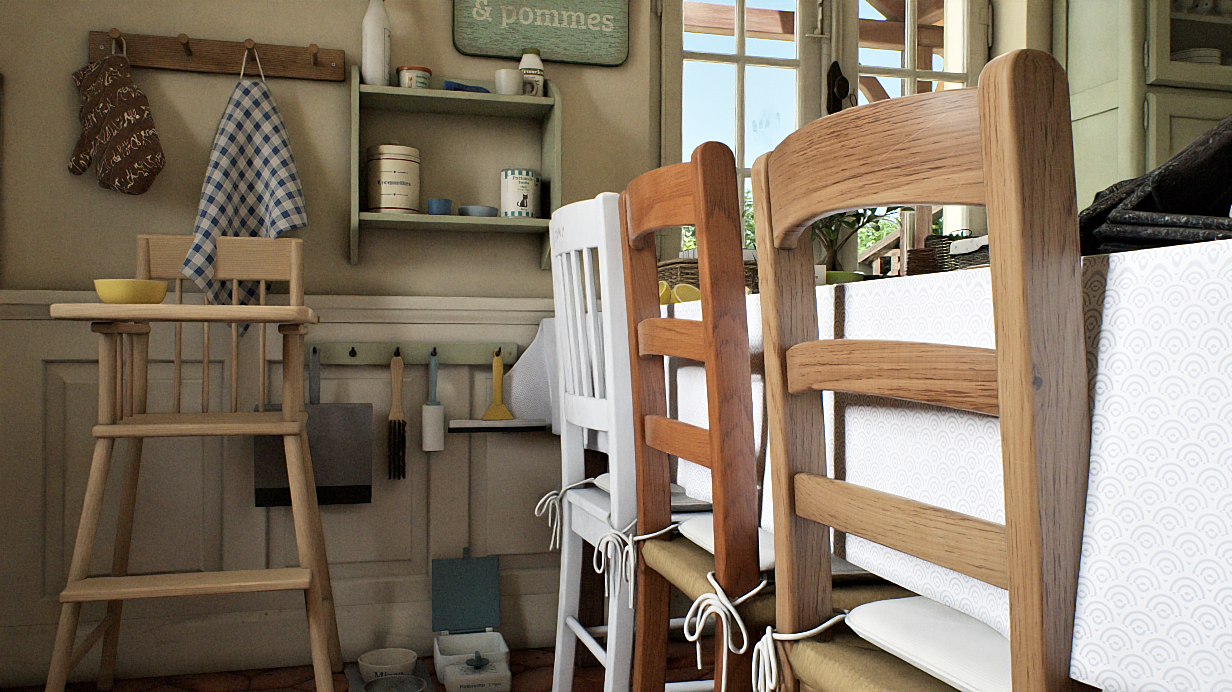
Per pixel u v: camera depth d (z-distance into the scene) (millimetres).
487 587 2289
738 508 1061
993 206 599
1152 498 559
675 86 2636
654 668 1382
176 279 2028
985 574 635
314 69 2237
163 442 2156
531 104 2232
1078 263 593
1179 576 543
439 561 2272
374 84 2174
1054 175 588
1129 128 2472
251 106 2138
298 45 2246
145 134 2071
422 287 2317
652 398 1382
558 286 1747
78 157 2077
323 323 2239
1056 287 588
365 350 2247
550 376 2327
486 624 2275
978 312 721
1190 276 541
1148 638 554
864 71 2788
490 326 2336
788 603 900
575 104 2411
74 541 2112
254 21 2222
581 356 1609
